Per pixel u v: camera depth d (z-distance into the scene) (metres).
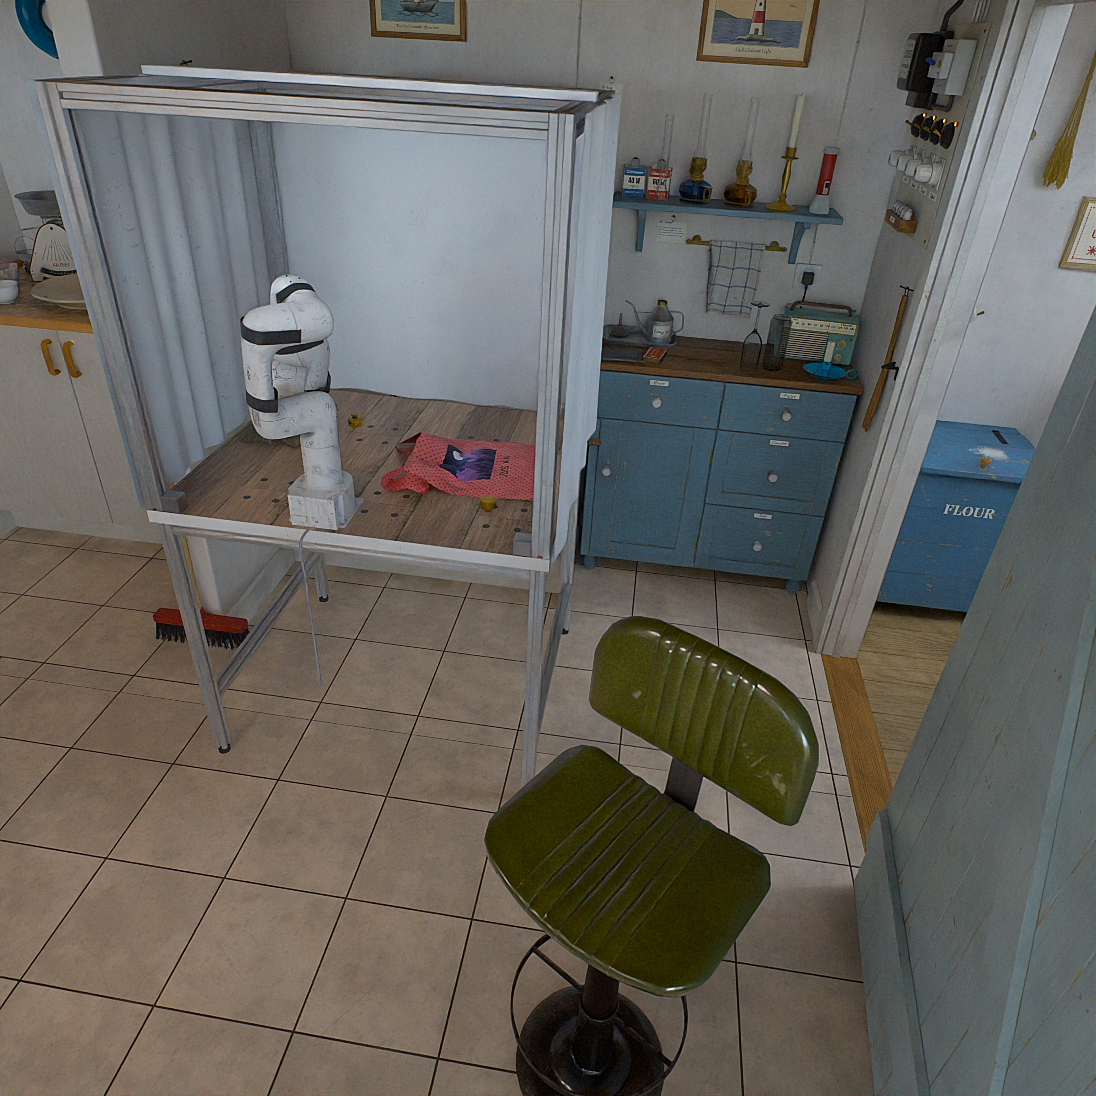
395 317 2.250
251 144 2.032
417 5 2.400
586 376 1.736
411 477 1.890
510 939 1.786
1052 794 1.033
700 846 1.248
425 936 1.782
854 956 1.789
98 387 2.600
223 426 2.088
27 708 2.303
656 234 2.657
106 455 2.742
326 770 2.166
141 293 1.669
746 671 1.146
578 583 2.966
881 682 2.579
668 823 1.284
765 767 1.160
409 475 1.894
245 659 2.238
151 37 1.857
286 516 1.769
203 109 1.298
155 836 1.965
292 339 1.493
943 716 1.515
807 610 2.892
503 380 2.315
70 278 2.737
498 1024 1.630
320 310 1.515
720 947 1.100
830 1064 1.594
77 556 2.957
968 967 1.223
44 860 1.893
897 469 2.284
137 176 1.628
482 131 1.254
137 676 2.439
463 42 2.444
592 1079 1.523
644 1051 1.580
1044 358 2.698
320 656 2.555
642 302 2.792
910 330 2.089
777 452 2.648
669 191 2.531
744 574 3.070
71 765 2.136
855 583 2.507
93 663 2.476
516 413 2.310
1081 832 0.974
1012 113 1.789
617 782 1.348
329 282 2.234
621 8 2.340
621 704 1.312
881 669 2.634
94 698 2.350
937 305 2.042
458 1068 1.557
